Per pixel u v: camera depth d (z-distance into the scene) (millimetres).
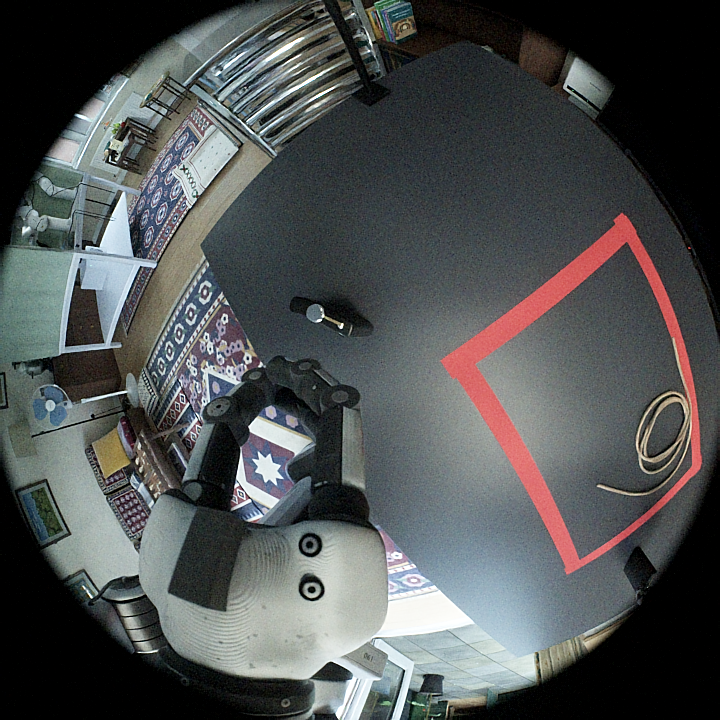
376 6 313
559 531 303
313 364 164
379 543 73
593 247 252
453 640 1178
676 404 207
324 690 195
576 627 264
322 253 390
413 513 389
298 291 410
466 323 334
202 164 1383
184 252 1508
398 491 393
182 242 1512
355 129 343
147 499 1615
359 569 62
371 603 56
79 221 922
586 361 279
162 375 1721
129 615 123
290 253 408
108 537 1220
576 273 270
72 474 1248
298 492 869
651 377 232
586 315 272
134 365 1937
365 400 394
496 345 323
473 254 319
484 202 302
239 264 447
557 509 304
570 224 261
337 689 204
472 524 357
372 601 57
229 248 452
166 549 54
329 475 92
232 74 468
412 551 399
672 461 207
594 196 234
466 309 332
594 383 276
